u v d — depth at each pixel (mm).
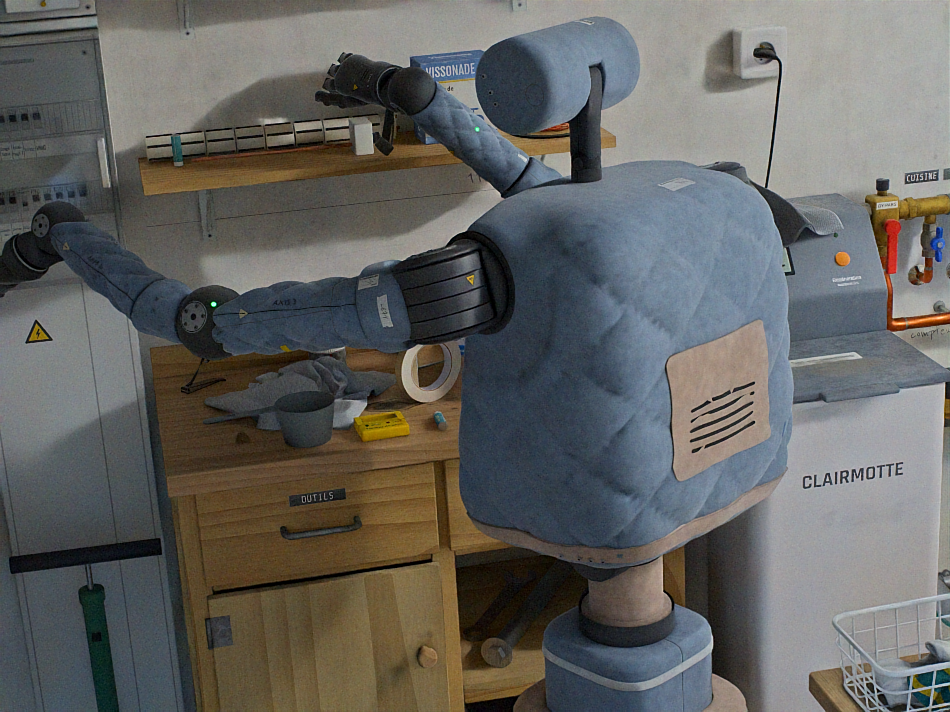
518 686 2709
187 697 3053
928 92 2997
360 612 2585
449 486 2551
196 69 2708
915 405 2587
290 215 2816
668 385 1972
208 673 2581
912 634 2719
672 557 2694
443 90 2519
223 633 2545
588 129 2066
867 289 2761
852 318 2769
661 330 1956
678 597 2720
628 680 2176
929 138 3026
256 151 2715
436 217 2872
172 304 2110
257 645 2565
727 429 2052
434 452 2514
